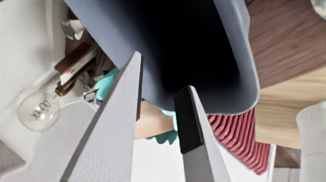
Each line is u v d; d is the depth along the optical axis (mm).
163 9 205
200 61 205
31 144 499
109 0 155
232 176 1303
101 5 151
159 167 999
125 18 168
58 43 448
